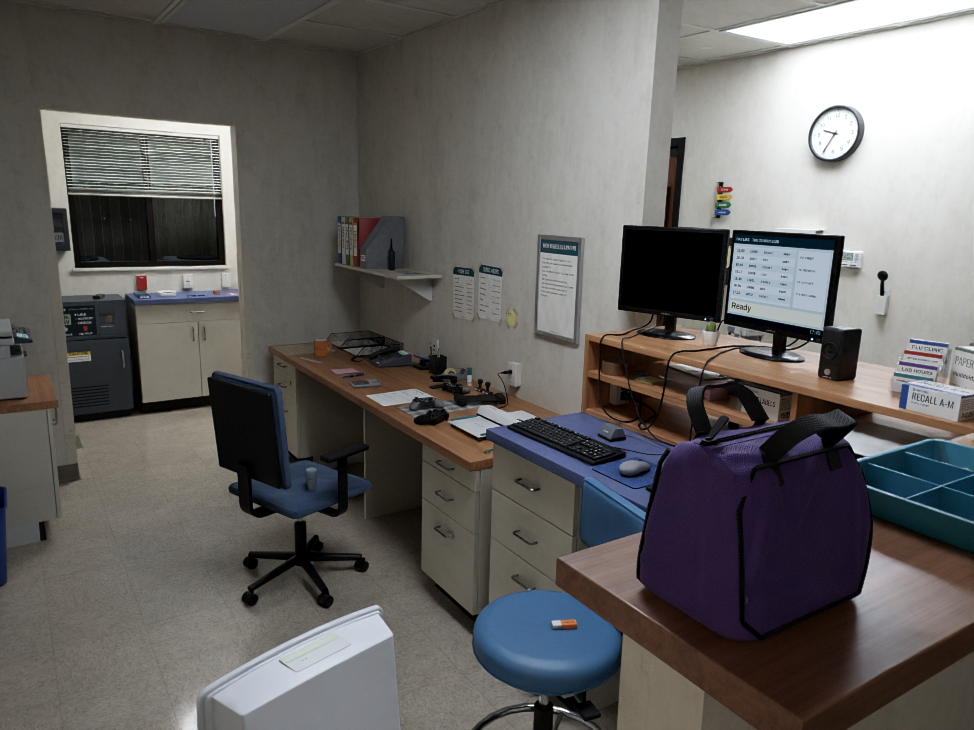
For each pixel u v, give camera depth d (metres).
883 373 2.205
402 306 4.588
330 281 4.994
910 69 3.764
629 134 2.818
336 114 4.799
